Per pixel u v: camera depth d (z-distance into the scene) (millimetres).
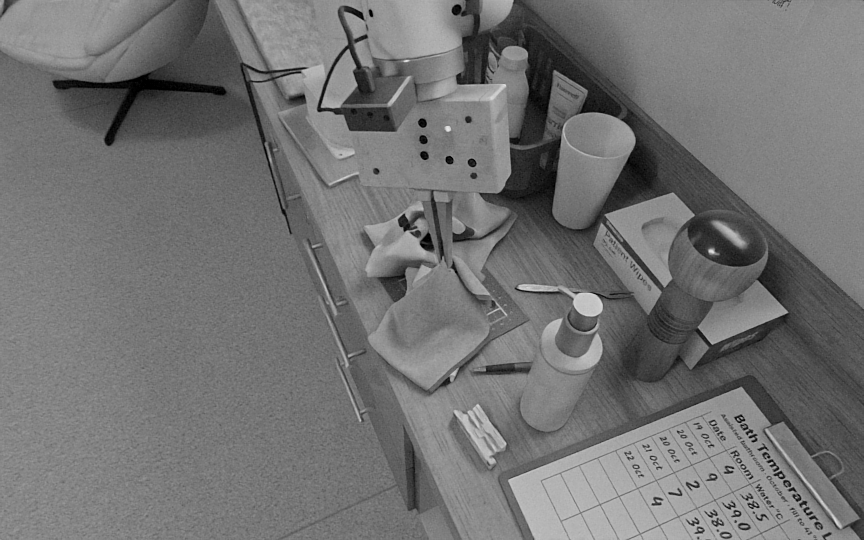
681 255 488
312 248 939
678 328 559
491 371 643
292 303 1783
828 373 657
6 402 1559
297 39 1039
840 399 637
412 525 1385
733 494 566
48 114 2337
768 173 679
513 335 680
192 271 1852
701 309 533
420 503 1219
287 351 1677
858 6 531
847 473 586
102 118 2329
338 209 803
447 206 540
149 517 1384
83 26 1948
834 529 548
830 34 562
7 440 1494
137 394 1582
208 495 1419
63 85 2426
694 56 723
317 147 871
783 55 614
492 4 436
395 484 1445
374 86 415
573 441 601
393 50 438
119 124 2277
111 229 1957
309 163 861
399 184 527
